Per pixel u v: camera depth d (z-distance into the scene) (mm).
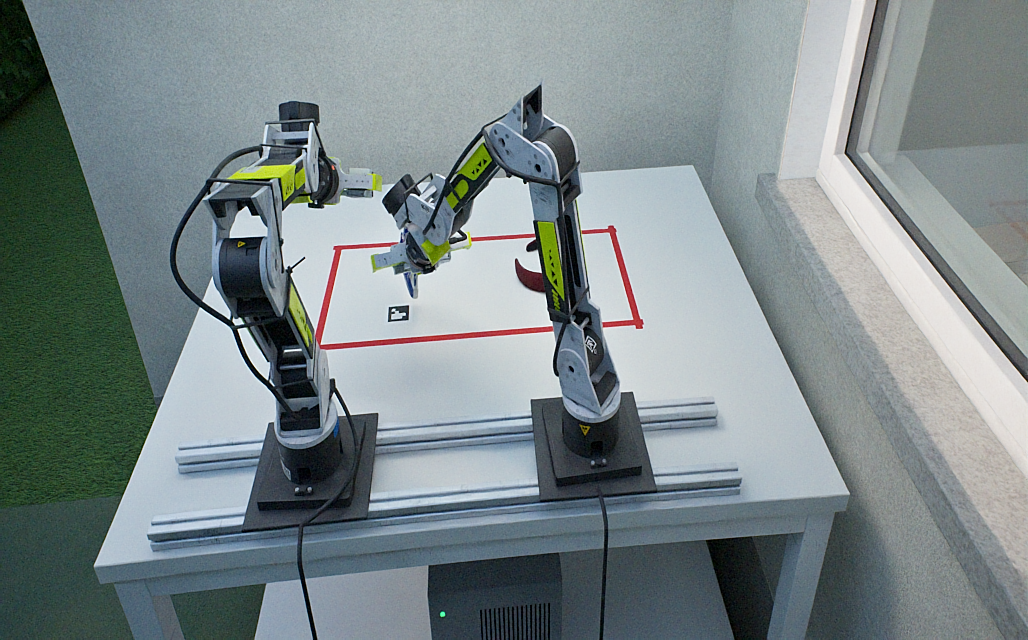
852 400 1336
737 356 1420
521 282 1590
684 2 1855
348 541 1144
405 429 1260
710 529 1216
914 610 1177
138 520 1174
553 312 1099
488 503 1151
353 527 1148
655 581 1877
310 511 1129
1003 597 925
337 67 1862
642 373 1389
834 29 1480
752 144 1768
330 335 1481
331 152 1962
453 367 1408
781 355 1421
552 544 1202
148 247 2049
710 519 1191
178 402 1355
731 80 1898
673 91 1958
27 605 2163
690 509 1177
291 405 1154
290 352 1123
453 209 1143
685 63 1926
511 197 1852
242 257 872
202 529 1121
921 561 1150
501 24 1843
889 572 1242
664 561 1917
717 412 1280
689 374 1386
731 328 1479
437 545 1165
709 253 1665
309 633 1795
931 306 1231
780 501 1184
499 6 1823
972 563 975
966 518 992
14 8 4416
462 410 1327
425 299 1559
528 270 1568
